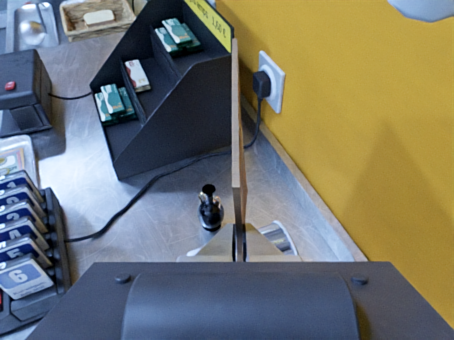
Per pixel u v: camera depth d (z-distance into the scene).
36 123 0.773
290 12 0.518
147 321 0.096
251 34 0.668
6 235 0.484
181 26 0.753
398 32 0.347
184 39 0.714
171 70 0.703
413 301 0.118
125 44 0.800
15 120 0.751
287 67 0.575
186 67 0.700
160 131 0.644
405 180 0.398
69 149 0.748
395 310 0.113
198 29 0.734
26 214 0.516
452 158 0.331
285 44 0.560
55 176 0.696
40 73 0.826
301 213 0.622
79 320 0.112
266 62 0.622
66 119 0.817
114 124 0.777
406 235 0.424
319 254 0.567
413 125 0.364
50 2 1.430
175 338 0.094
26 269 0.451
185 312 0.097
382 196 0.445
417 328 0.104
